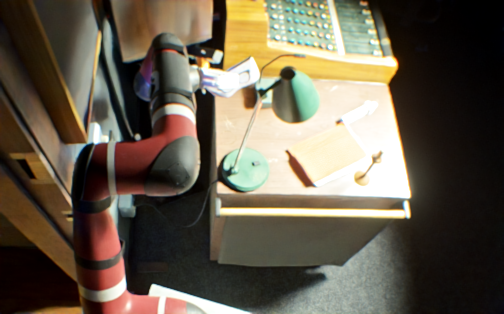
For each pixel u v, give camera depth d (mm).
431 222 2145
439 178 2215
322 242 1661
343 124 1425
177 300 1058
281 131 1438
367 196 1377
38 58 711
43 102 835
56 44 744
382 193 1372
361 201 1417
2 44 626
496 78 2415
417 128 2303
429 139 2283
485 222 2141
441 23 2540
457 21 2550
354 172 1393
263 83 1446
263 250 1787
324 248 1747
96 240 889
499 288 2039
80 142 987
